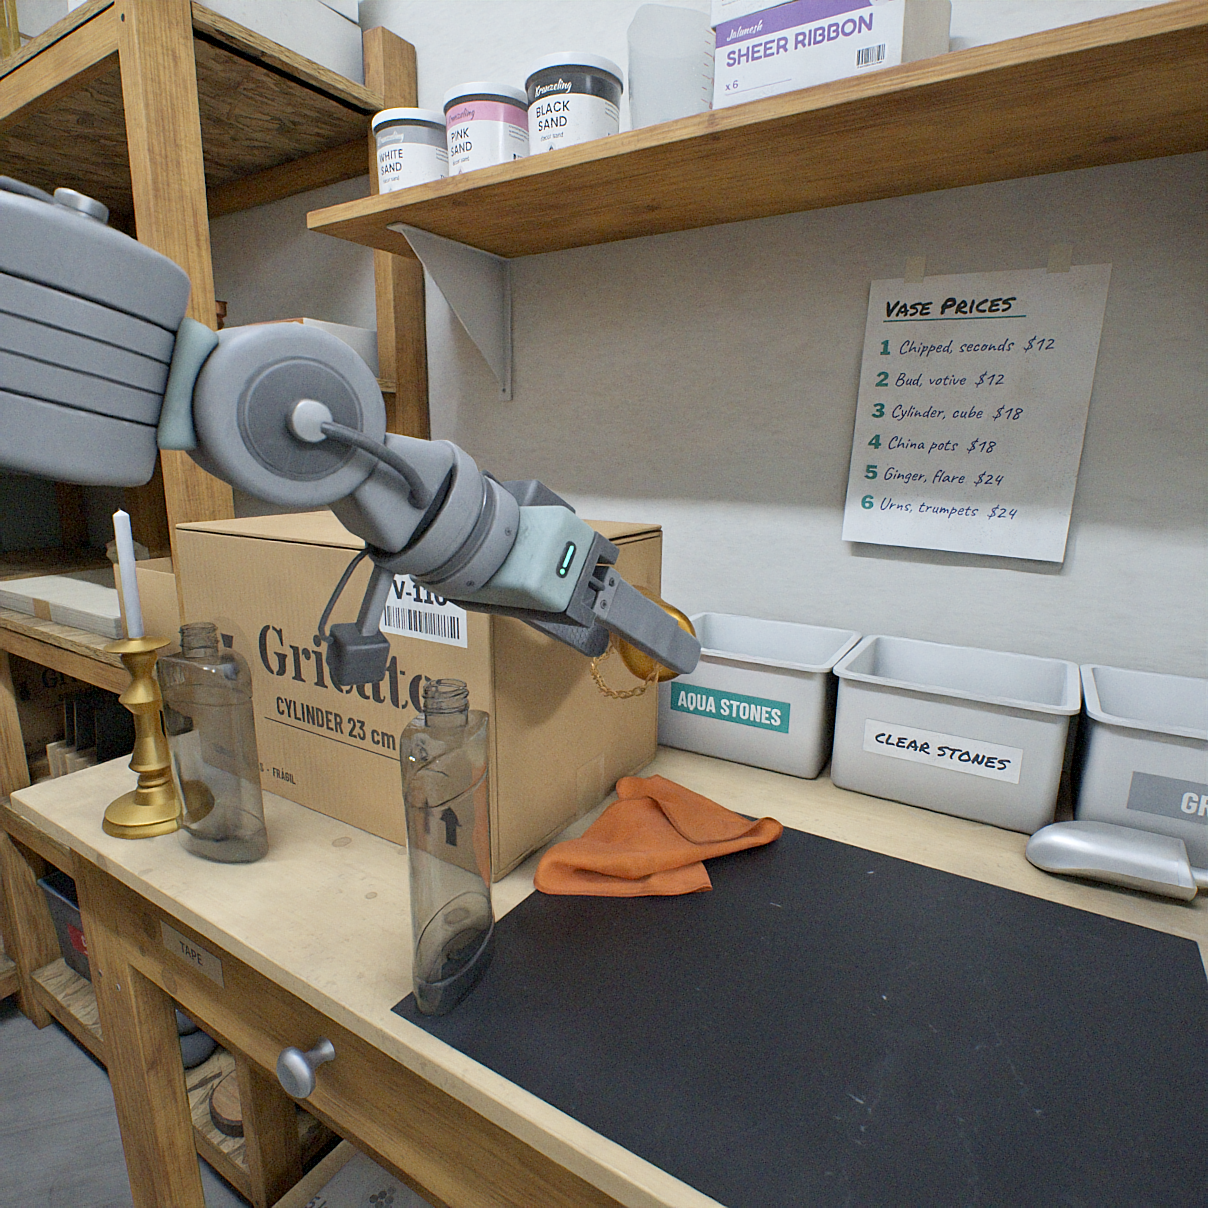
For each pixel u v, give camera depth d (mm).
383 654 353
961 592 778
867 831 629
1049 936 491
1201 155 614
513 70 957
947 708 638
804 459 843
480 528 347
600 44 886
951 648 773
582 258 951
